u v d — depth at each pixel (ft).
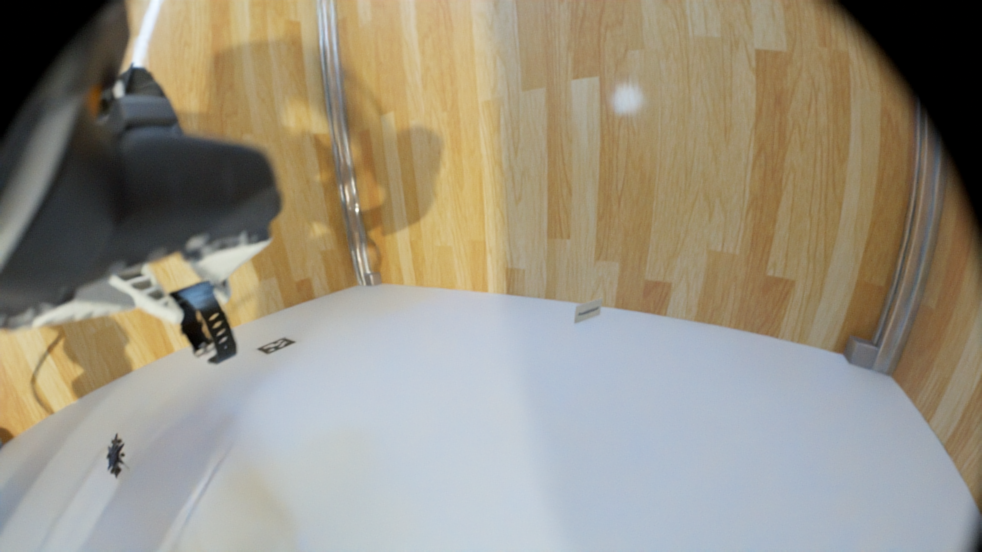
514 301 2.129
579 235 1.803
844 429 0.754
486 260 2.263
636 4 0.981
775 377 1.066
